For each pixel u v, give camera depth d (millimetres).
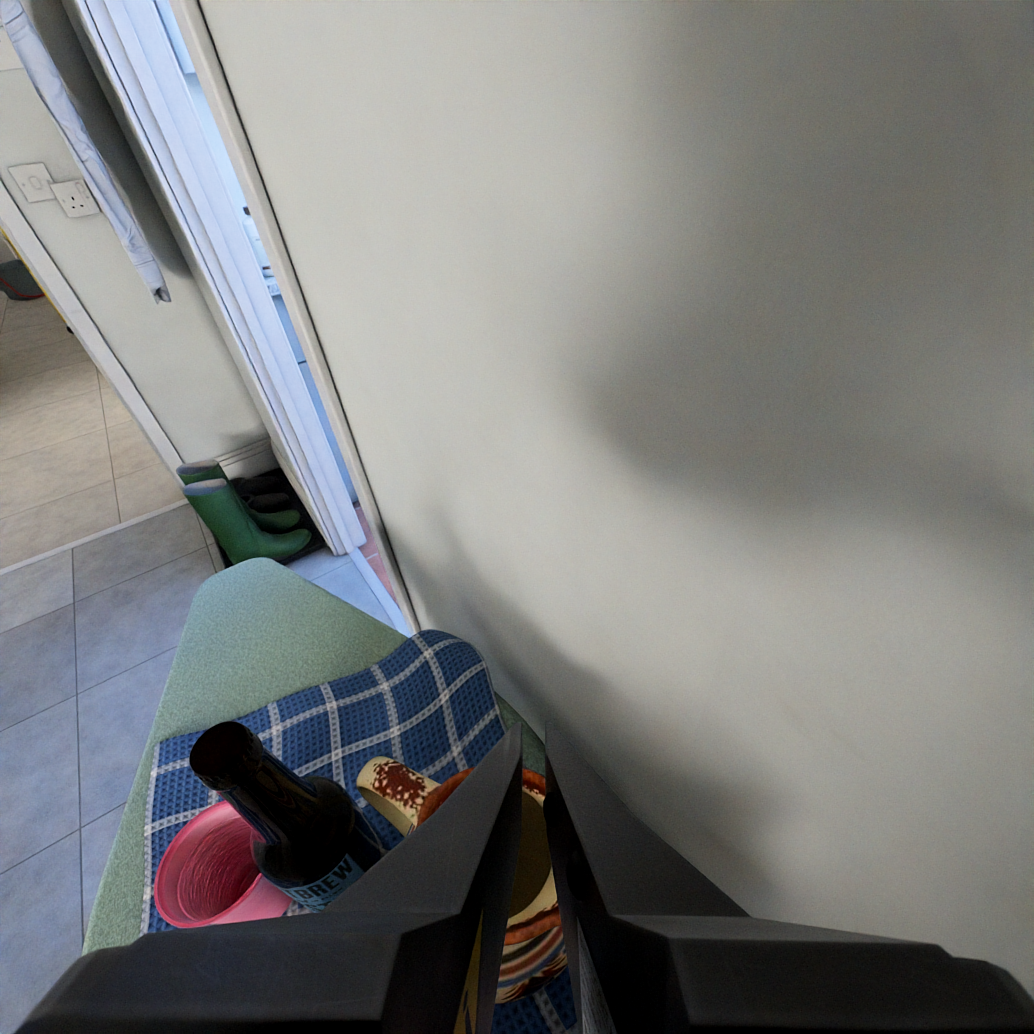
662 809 346
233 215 1218
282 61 319
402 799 275
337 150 309
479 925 69
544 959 251
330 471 1714
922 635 136
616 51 134
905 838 173
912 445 117
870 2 91
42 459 2610
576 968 80
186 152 1118
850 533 140
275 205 482
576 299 190
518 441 282
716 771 261
